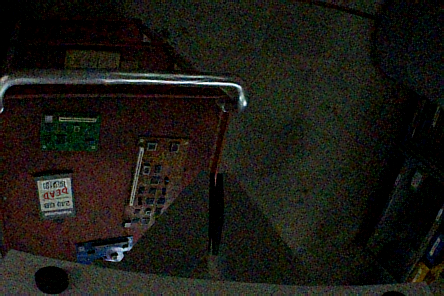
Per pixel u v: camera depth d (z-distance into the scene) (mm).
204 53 1511
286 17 1577
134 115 666
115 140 673
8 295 54
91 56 868
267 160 1920
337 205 2351
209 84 596
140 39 1222
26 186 639
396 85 2064
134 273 68
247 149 1834
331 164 2137
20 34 1048
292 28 1615
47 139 613
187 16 1408
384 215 2425
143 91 639
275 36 1602
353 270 2894
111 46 873
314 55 1731
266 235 115
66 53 841
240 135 1778
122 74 531
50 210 674
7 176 614
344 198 2347
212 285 67
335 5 1642
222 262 115
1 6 1091
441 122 2051
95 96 597
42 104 586
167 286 66
